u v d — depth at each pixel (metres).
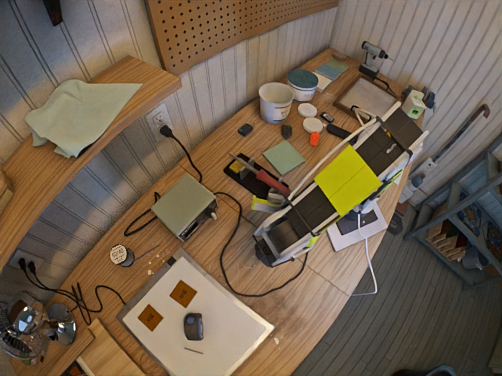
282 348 0.485
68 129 0.248
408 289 1.281
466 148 0.950
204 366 0.442
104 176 0.538
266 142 0.792
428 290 1.256
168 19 0.380
